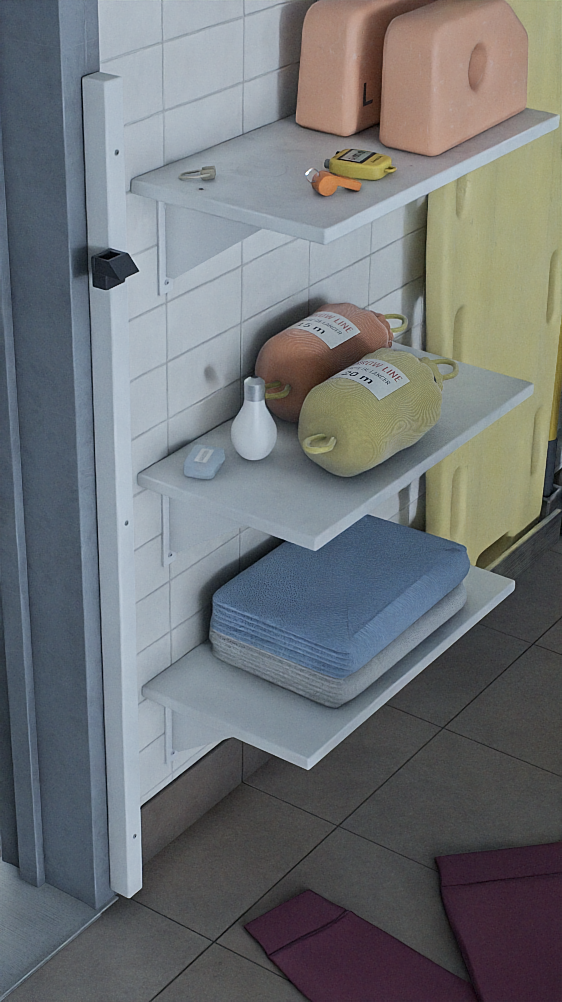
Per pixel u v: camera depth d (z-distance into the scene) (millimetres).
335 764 2723
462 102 2139
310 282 2428
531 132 2238
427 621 2458
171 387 2228
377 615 2352
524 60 2255
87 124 1917
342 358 2311
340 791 2665
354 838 2571
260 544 2524
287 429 2334
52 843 2423
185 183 2026
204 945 2373
